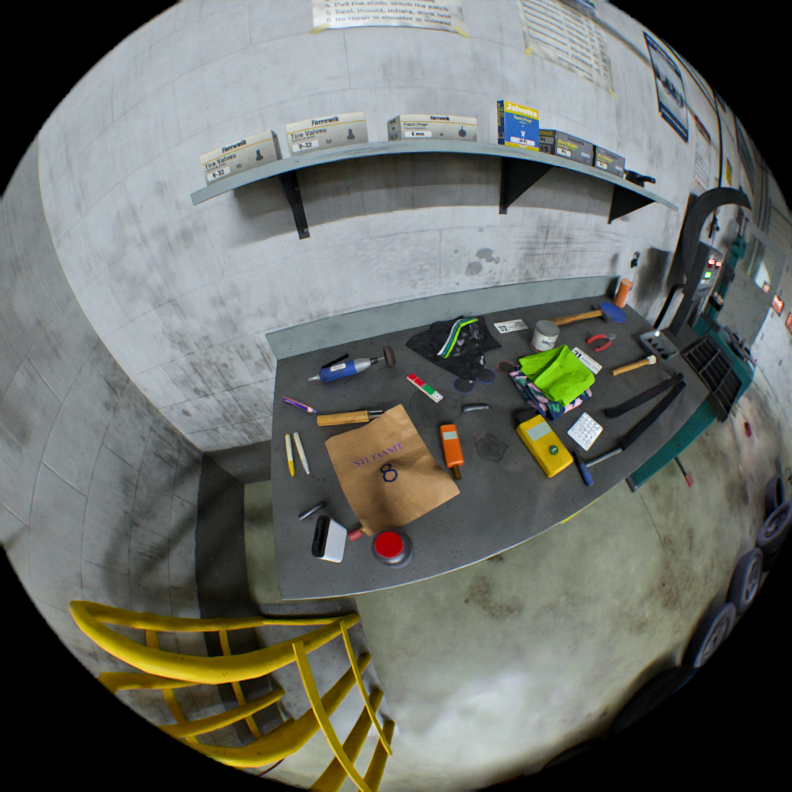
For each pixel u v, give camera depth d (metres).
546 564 0.945
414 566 0.385
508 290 0.817
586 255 0.805
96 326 0.493
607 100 0.321
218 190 0.280
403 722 0.401
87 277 0.383
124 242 0.395
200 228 0.477
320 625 0.835
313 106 0.358
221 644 0.494
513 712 0.344
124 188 0.299
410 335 0.816
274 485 0.510
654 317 1.278
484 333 0.768
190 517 0.806
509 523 0.418
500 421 0.578
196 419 0.919
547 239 0.732
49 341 0.278
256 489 1.374
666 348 0.671
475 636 0.753
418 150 0.317
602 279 0.871
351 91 0.349
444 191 0.578
